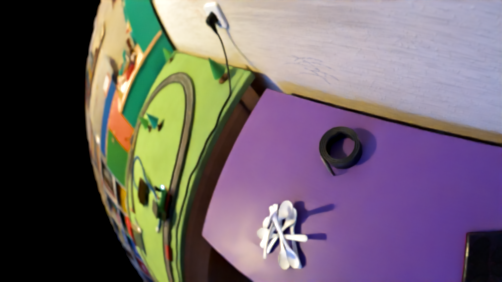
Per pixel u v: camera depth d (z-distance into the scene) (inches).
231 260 10.13
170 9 15.90
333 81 18.87
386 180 15.45
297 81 20.76
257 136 17.20
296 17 13.58
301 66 18.36
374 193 14.88
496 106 15.56
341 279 10.99
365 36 13.61
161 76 20.86
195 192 12.57
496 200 14.29
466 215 13.81
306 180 15.23
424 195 14.79
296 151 16.58
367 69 16.27
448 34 11.81
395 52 14.09
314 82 19.94
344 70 17.13
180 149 13.85
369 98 19.47
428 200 14.57
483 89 14.54
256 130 17.55
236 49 19.24
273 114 18.57
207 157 14.74
